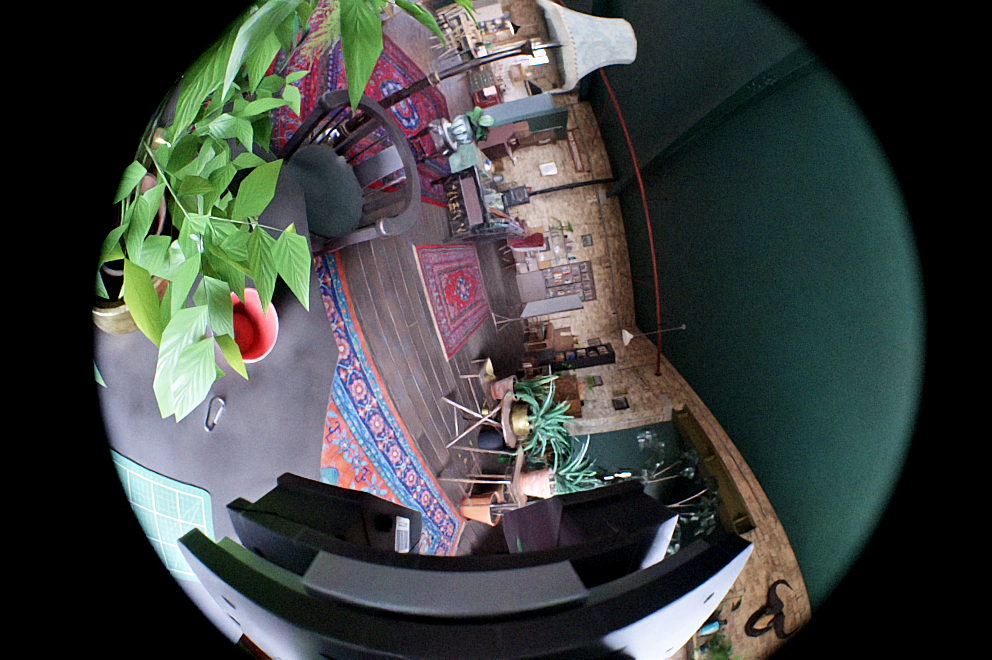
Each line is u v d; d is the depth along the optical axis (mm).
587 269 6816
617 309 7181
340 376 1147
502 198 3887
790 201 963
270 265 75
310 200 606
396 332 1723
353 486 1013
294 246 78
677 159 2590
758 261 1666
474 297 3463
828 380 807
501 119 4456
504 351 4594
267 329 268
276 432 285
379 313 1564
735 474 1884
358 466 1099
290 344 356
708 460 2409
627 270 6826
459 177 2418
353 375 1243
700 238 2758
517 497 1678
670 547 983
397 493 1320
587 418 3970
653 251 3779
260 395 272
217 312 61
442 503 1757
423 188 2330
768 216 1320
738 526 1351
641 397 4059
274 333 264
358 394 1251
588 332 7695
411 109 2057
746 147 1207
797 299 1184
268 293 76
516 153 6182
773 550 739
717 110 1204
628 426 3844
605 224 6493
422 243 2251
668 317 4610
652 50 1532
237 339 238
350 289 1315
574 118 5474
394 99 872
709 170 1989
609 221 6439
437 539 1520
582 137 5590
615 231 6509
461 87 4315
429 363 2102
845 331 623
